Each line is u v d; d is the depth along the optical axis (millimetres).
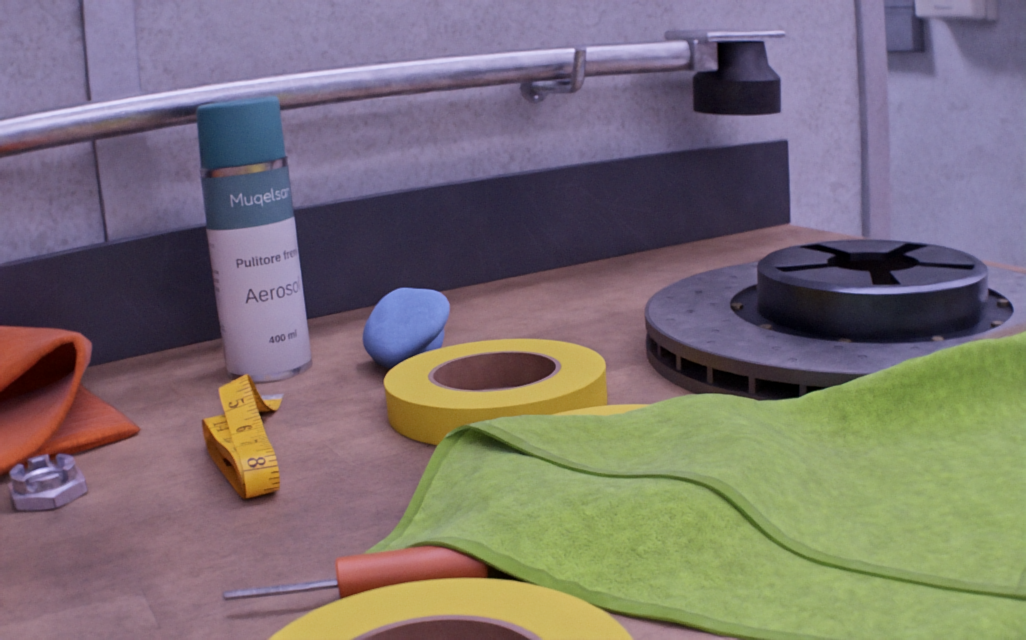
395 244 941
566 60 930
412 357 723
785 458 491
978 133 2203
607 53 951
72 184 806
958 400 549
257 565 468
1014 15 2029
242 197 705
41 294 785
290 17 872
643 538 431
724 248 1075
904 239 2478
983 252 2268
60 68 778
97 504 544
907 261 722
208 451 609
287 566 465
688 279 821
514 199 994
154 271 832
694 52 995
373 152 941
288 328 742
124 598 439
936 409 547
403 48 933
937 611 376
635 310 859
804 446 528
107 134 743
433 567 425
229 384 612
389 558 426
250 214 710
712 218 1124
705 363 637
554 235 1026
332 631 363
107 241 814
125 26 788
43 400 660
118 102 741
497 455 507
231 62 855
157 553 483
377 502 529
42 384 733
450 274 976
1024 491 462
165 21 816
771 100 1028
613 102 1062
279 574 458
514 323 848
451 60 877
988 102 2156
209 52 842
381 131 940
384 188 954
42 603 434
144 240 822
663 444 511
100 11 774
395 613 374
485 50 976
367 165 941
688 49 998
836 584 407
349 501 533
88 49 777
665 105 1096
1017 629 357
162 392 737
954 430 540
